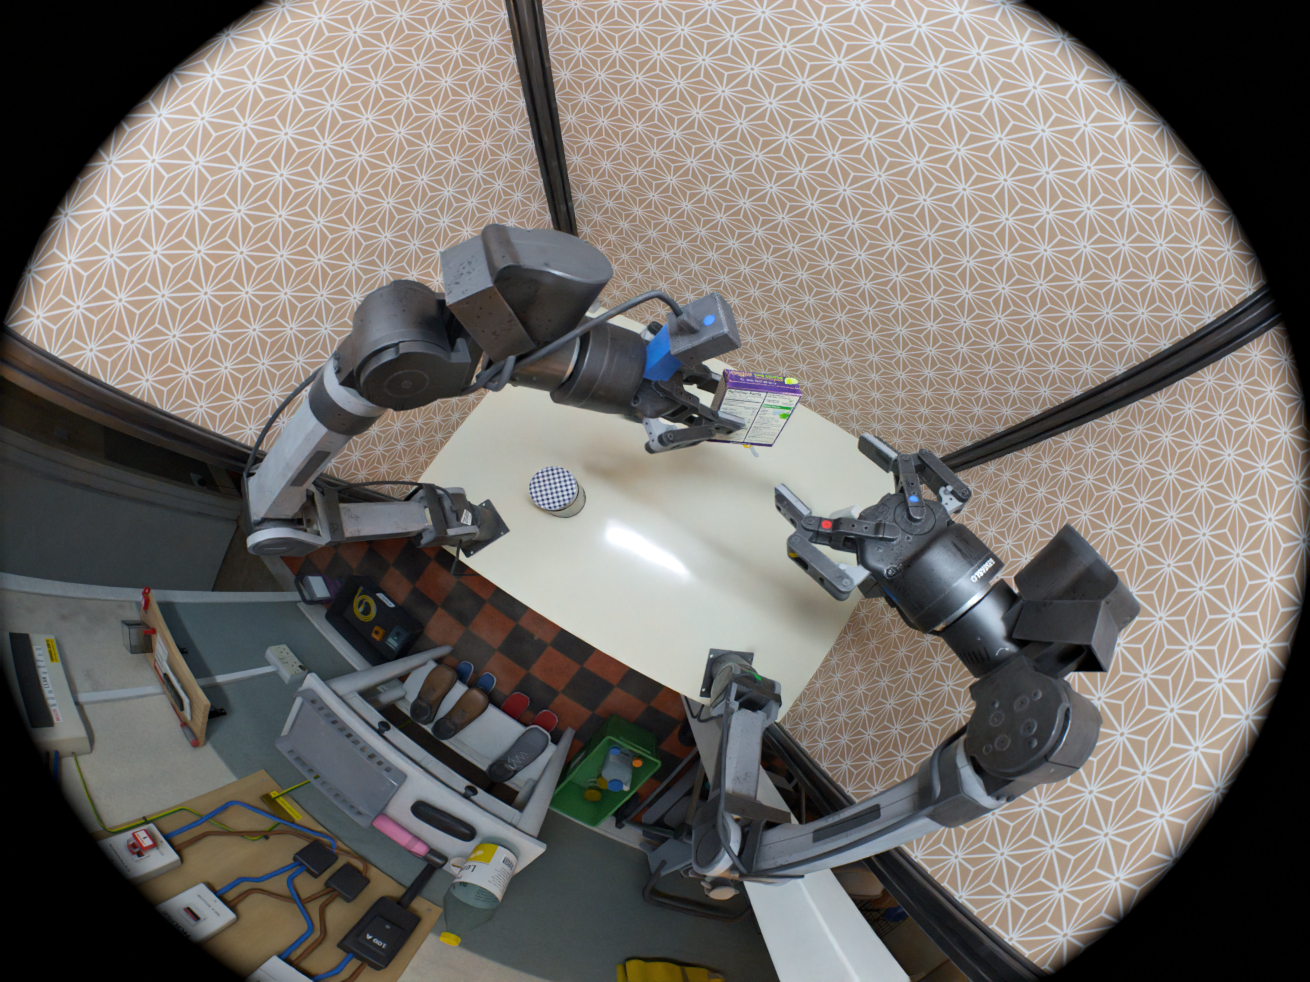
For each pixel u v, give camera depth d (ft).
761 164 0.978
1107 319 0.574
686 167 1.138
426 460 2.219
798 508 0.876
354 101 0.435
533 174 1.335
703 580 2.143
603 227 1.726
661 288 2.036
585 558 2.165
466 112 0.784
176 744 0.947
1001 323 0.974
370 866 1.362
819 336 1.730
